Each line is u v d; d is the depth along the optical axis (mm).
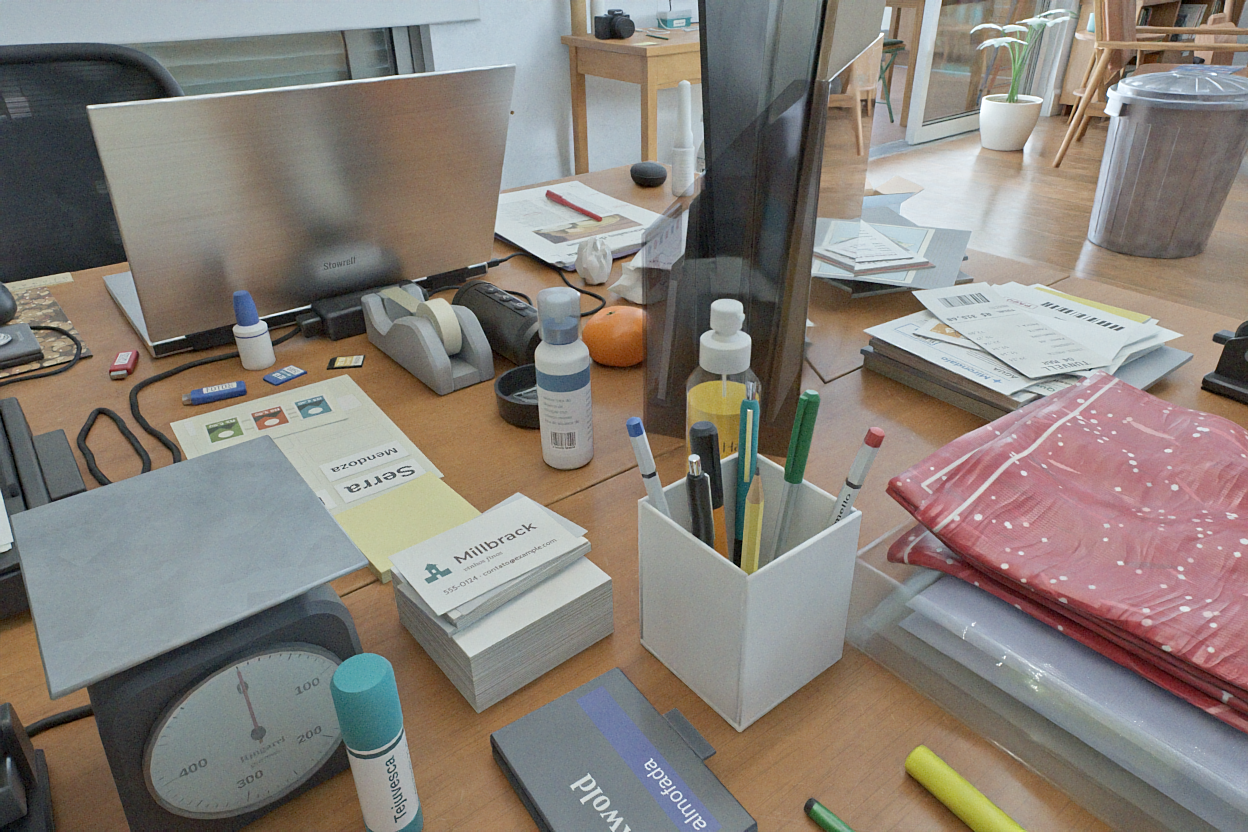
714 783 384
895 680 455
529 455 657
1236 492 466
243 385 751
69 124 1431
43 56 1381
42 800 389
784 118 614
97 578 340
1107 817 386
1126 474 483
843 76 580
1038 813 388
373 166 798
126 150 659
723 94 580
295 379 777
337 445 673
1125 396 543
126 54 1417
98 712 329
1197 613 393
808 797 395
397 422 705
